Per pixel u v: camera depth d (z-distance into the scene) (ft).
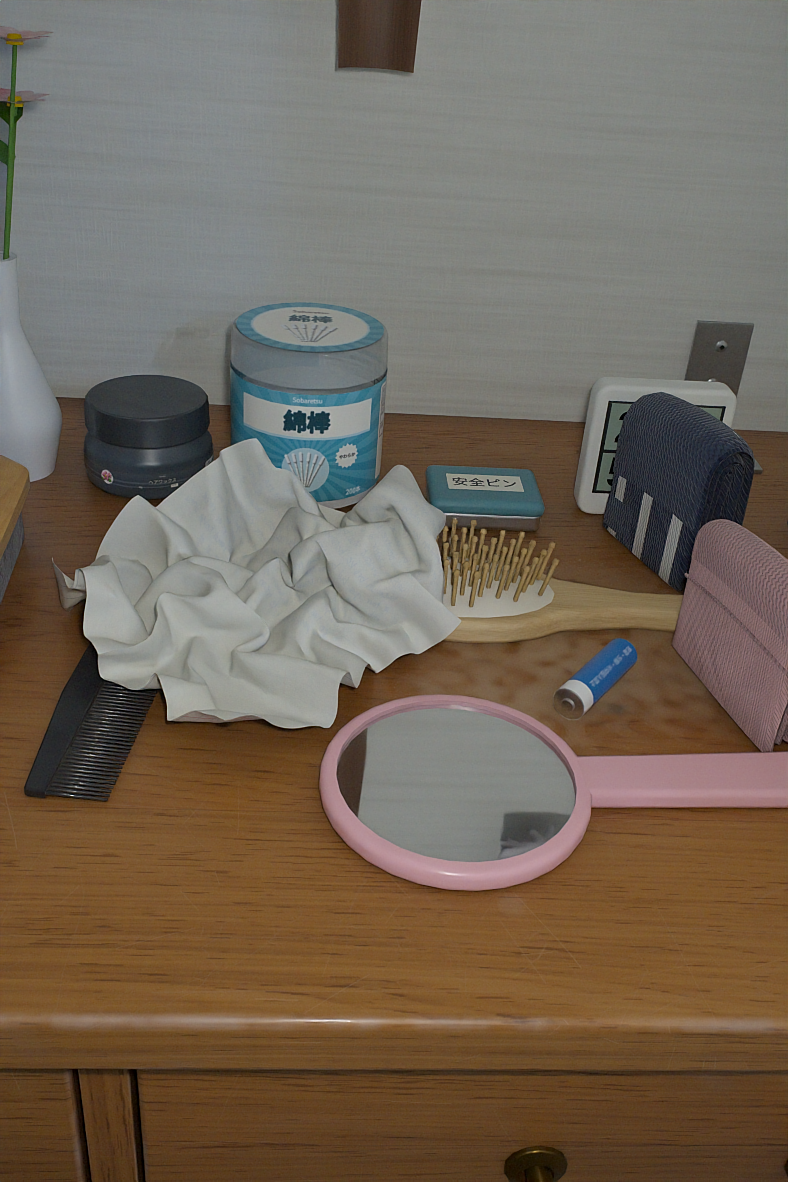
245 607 1.524
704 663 1.568
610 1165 1.283
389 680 1.548
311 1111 1.204
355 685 1.463
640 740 1.475
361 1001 1.097
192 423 1.918
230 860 1.243
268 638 1.529
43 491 1.944
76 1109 1.195
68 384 2.293
